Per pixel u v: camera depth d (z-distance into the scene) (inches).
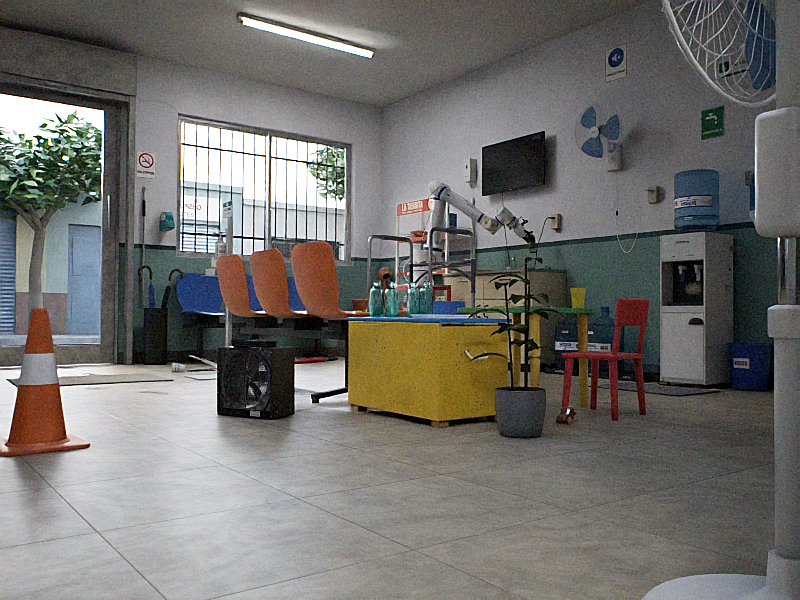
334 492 70.58
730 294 178.47
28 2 205.06
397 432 106.21
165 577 47.63
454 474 78.67
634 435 104.88
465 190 263.02
